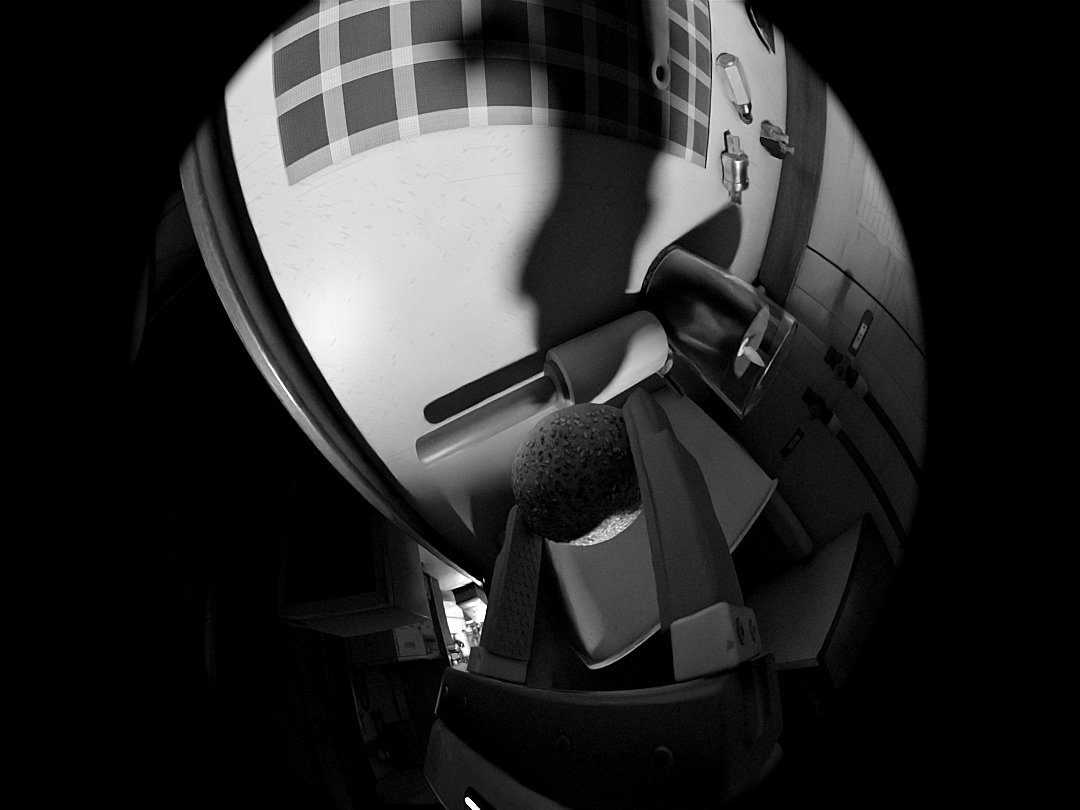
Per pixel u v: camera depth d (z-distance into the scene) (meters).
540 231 0.141
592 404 0.097
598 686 0.358
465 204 0.115
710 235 0.197
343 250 0.098
